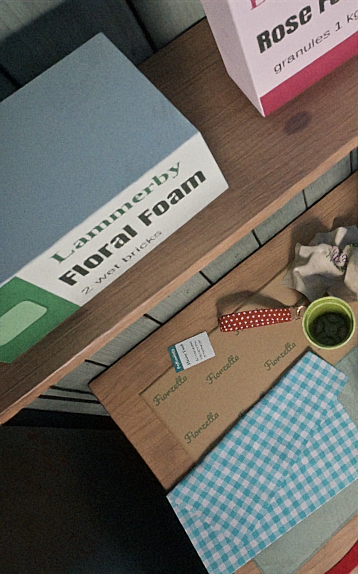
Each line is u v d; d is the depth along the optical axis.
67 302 0.571
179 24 0.667
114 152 0.513
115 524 1.105
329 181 1.320
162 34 0.661
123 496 1.221
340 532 1.172
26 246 0.492
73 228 0.496
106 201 0.502
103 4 0.585
